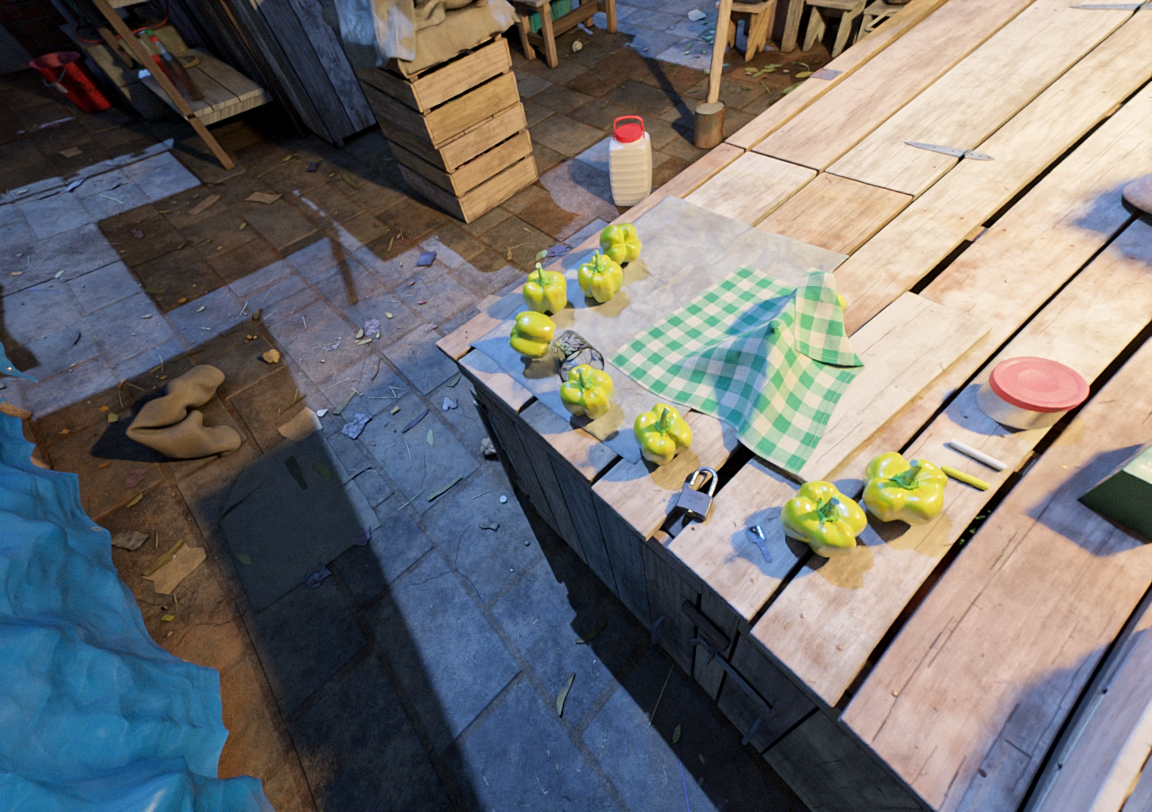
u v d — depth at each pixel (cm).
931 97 130.7
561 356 87.3
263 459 191.4
